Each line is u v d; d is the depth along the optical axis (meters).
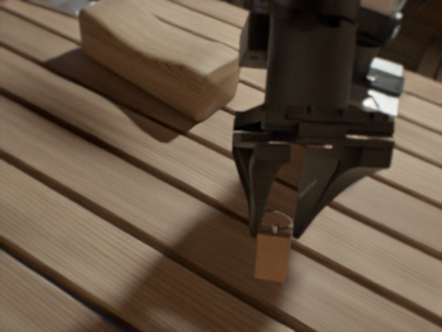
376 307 0.430
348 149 0.248
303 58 0.240
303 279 0.441
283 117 0.227
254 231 0.316
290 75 0.245
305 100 0.243
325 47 0.238
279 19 0.236
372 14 0.604
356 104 0.687
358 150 0.235
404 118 0.698
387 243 0.493
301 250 0.478
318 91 0.242
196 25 0.825
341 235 0.492
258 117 0.244
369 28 0.641
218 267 0.437
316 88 0.241
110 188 0.494
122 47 0.605
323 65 0.239
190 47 0.601
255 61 0.350
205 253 0.447
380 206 0.536
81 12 0.623
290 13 0.235
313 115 0.222
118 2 0.655
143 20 0.644
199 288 0.417
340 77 0.245
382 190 0.558
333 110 0.238
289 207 0.512
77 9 0.779
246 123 0.285
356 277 0.459
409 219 0.527
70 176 0.498
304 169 0.323
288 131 0.247
